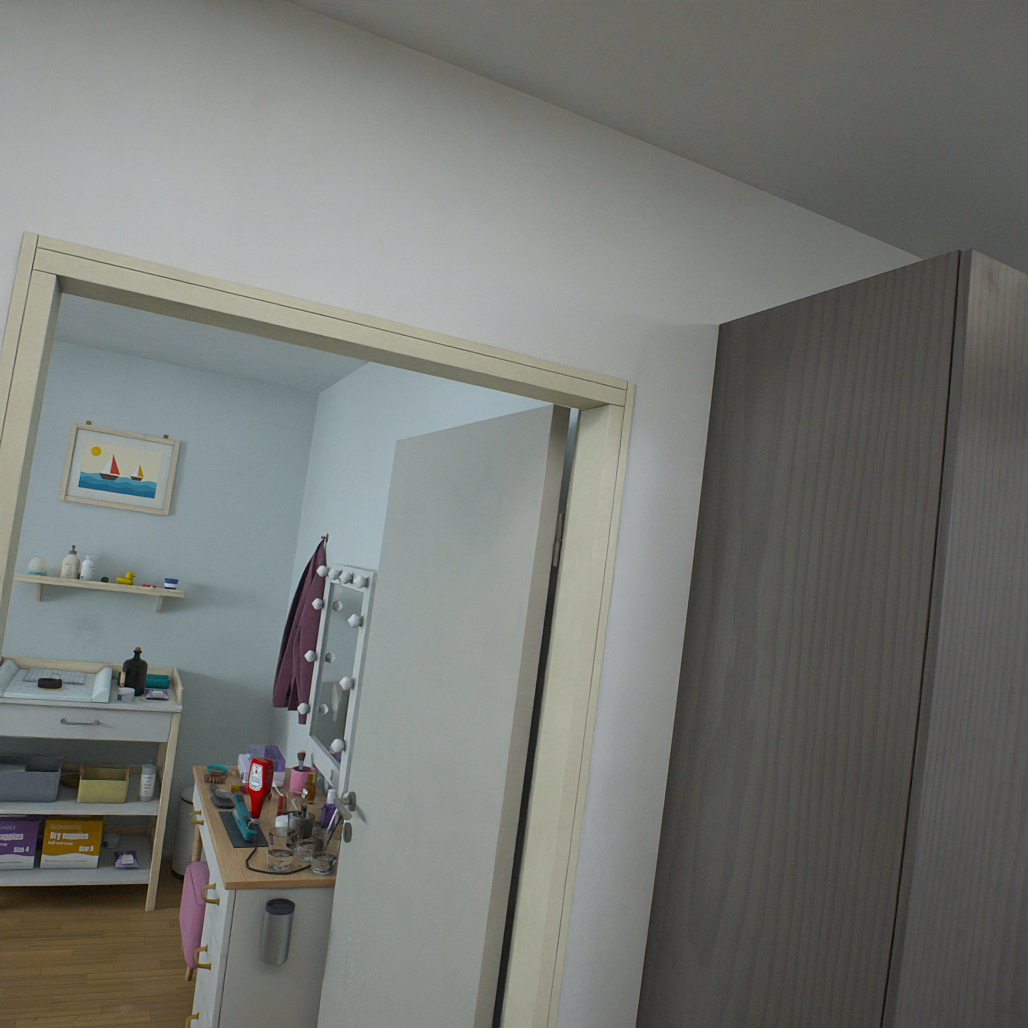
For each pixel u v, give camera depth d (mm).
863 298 1222
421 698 1888
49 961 2965
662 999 1391
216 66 1149
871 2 1039
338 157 1225
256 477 4276
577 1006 1395
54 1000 2726
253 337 3330
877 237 1712
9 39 1036
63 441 3885
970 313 1062
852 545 1175
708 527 1475
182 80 1129
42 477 3845
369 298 1245
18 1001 2685
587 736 1394
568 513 1526
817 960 1116
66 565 3798
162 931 3329
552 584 1759
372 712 2168
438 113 1295
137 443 4018
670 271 1487
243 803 2678
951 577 1041
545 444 1541
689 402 1503
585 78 1297
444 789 1710
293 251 1196
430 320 1288
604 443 1416
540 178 1373
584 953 1401
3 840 3350
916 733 1040
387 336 1247
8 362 1029
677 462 1491
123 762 3988
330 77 1220
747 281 1565
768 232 1590
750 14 1097
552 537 1536
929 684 1032
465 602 1753
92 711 3401
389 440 3051
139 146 1105
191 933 2701
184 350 3744
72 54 1068
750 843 1266
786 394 1343
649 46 1196
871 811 1078
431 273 1289
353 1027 1971
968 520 1056
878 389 1173
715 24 1127
